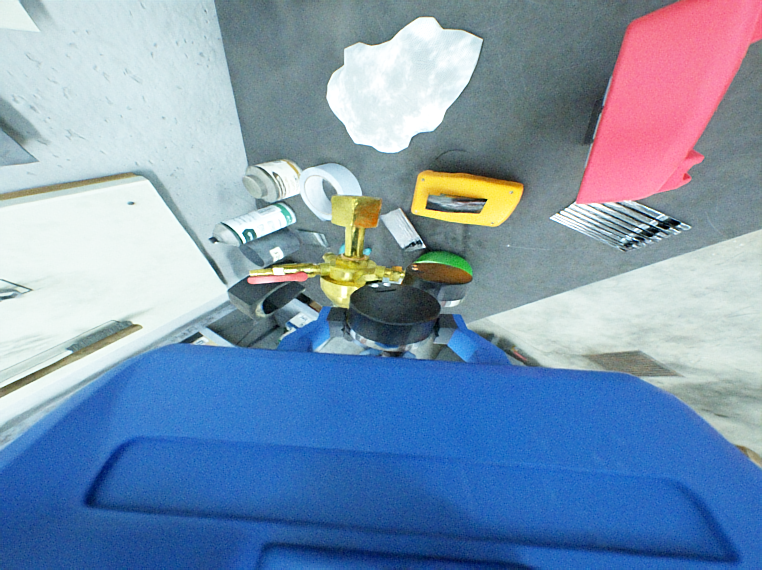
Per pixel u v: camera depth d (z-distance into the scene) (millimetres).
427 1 196
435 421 66
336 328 123
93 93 291
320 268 165
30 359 484
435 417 67
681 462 59
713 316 923
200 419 64
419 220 377
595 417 69
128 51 285
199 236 597
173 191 459
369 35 232
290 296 903
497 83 212
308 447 59
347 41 245
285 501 51
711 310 911
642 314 1064
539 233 296
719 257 780
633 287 994
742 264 765
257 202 598
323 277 170
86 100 291
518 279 366
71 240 368
